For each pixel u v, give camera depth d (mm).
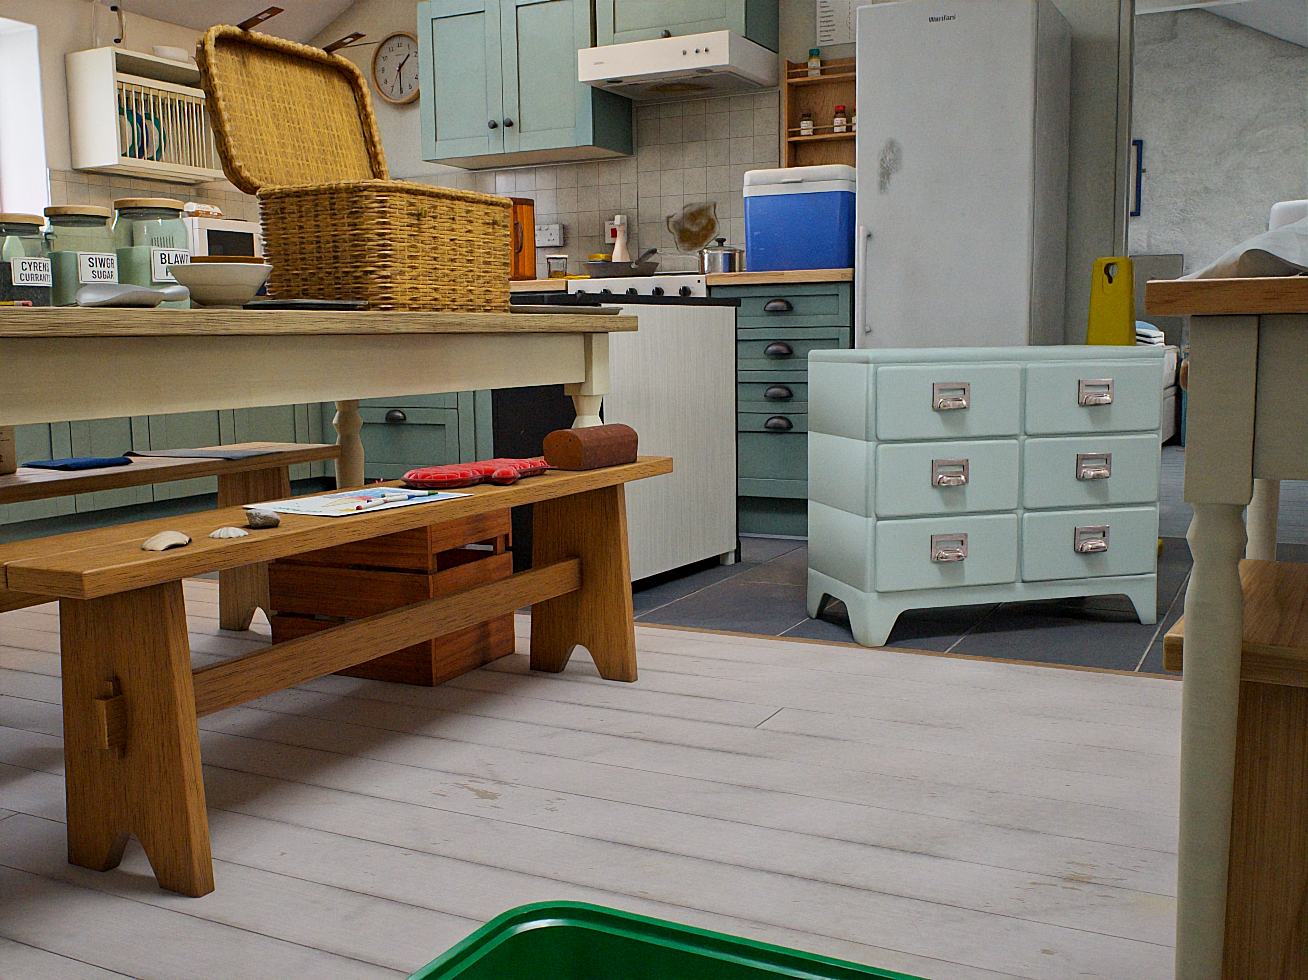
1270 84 7624
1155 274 7979
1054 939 1503
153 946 1517
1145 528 3056
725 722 2366
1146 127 7958
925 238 4014
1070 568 3016
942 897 1620
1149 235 8030
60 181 4813
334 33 5757
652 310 3509
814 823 1872
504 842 1818
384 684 2660
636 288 4534
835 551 3064
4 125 4843
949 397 2879
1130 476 3028
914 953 1475
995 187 3899
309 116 2533
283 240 2267
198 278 1883
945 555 2900
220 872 1727
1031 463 2957
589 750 2217
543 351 2703
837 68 4730
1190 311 960
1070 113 4387
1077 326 4460
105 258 1900
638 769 2117
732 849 1781
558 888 1663
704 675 2695
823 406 3094
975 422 2908
